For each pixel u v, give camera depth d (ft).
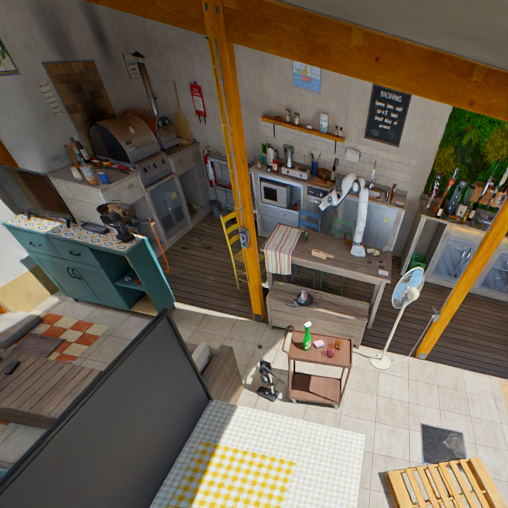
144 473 4.165
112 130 9.668
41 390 6.359
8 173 7.006
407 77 5.129
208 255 13.202
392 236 14.095
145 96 12.083
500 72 4.910
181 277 11.877
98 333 9.350
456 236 13.194
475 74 4.650
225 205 15.407
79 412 2.842
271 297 9.708
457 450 9.094
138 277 9.212
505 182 12.852
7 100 7.772
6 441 6.893
